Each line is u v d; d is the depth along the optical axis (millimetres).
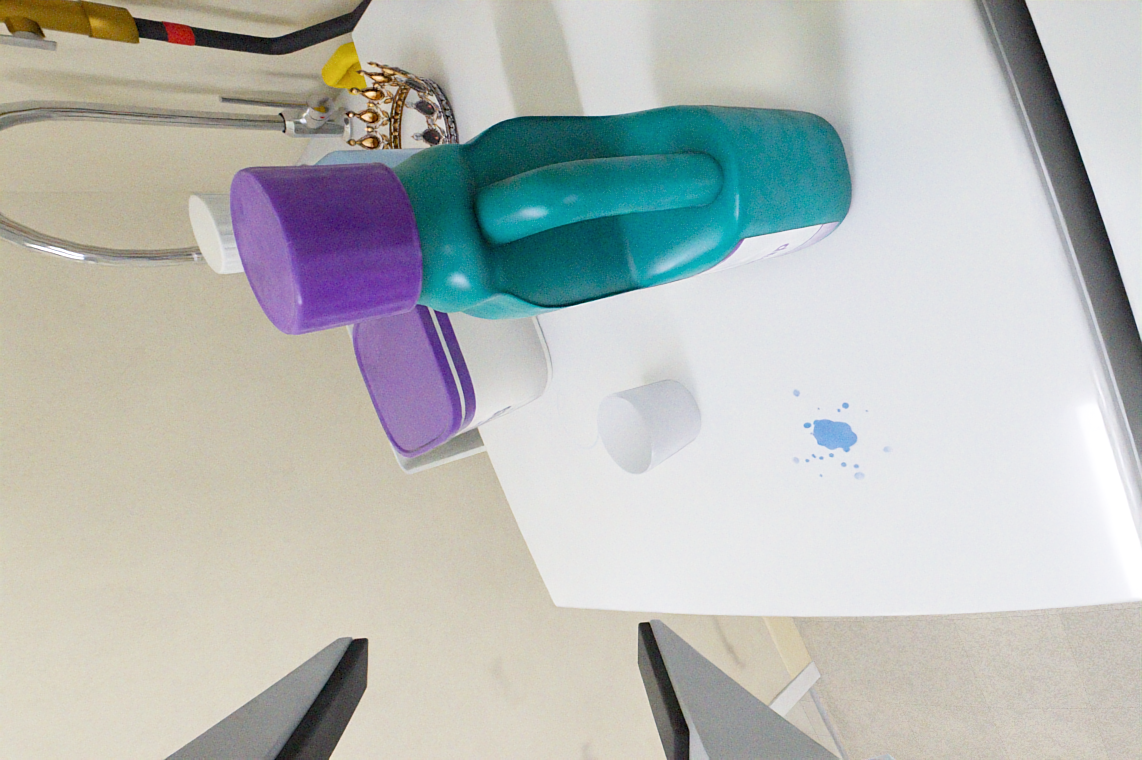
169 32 591
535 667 1261
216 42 621
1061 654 1558
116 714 782
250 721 59
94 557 797
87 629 780
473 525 1242
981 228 351
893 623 1770
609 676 1401
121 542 817
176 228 936
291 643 930
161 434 871
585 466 566
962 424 383
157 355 887
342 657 73
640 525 549
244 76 753
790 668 1880
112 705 781
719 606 527
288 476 984
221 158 905
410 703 1043
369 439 1109
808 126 345
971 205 350
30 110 615
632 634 1489
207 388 923
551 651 1304
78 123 734
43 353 805
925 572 421
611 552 583
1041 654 1584
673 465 506
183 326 917
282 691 64
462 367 472
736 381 453
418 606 1104
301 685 66
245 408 957
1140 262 319
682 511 516
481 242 222
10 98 666
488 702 1157
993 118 334
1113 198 318
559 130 267
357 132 857
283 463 982
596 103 456
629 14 423
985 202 346
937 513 405
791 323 420
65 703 754
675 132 286
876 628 1803
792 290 413
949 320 371
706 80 406
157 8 613
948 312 370
